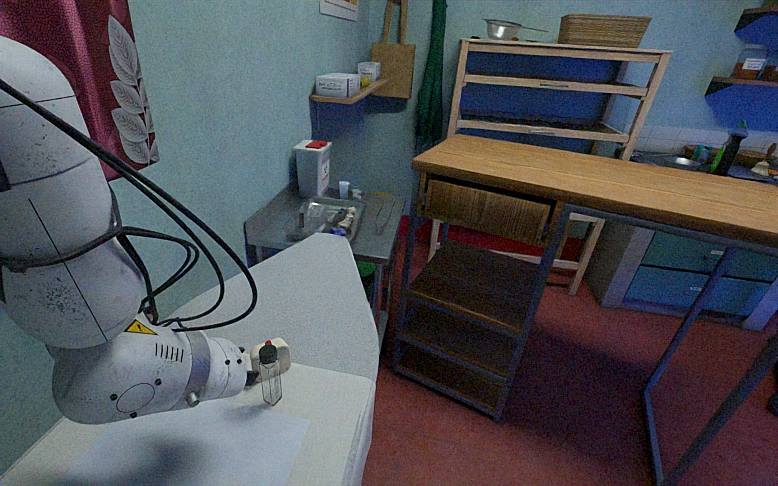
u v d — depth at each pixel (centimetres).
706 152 188.8
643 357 182.0
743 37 188.4
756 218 89.7
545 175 111.3
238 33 87.7
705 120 207.9
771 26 184.4
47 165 19.8
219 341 40.1
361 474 52.1
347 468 42.5
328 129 169.6
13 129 18.1
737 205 97.1
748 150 207.9
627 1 190.9
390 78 222.2
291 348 58.2
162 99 66.9
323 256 83.1
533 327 197.2
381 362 169.9
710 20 187.9
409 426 142.3
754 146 208.3
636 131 178.0
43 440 43.2
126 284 25.8
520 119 221.7
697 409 156.7
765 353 93.4
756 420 153.5
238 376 38.6
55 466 40.8
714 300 201.4
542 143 230.4
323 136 163.7
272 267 78.0
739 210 93.9
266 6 98.7
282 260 80.7
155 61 64.1
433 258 162.9
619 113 214.7
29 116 18.5
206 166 82.7
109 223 24.2
